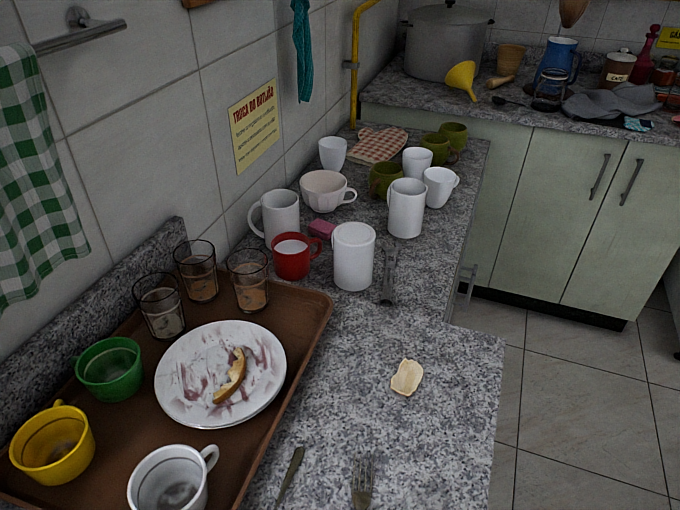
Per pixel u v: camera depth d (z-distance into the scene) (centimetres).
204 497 49.7
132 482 48.6
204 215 93.2
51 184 50.9
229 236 104.7
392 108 165.9
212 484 54.8
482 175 144.6
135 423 60.8
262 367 66.2
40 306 61.5
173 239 81.4
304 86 111.4
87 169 63.6
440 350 71.3
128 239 74.3
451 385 66.3
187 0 72.8
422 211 107.2
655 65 178.1
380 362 69.3
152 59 70.3
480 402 64.2
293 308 77.6
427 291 96.2
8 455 55.6
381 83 172.6
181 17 74.2
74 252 56.1
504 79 170.9
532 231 175.2
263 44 99.7
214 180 93.8
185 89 79.1
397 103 160.6
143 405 62.9
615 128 143.1
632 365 181.8
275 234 102.3
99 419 61.2
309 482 55.3
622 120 147.4
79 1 56.8
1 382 55.8
